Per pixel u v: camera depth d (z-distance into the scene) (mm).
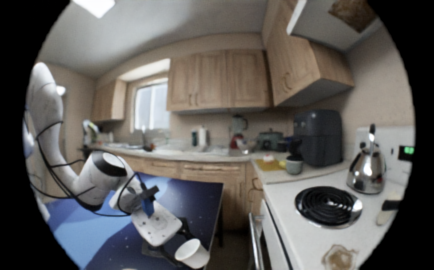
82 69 1018
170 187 680
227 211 917
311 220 162
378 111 183
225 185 928
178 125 1621
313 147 451
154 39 1154
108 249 110
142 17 712
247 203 893
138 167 1042
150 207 198
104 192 158
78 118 1219
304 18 254
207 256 153
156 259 163
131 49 1203
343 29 183
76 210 161
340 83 367
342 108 479
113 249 123
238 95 1186
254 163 697
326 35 289
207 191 656
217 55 1222
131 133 1685
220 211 738
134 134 1728
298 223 171
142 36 1023
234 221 909
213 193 632
